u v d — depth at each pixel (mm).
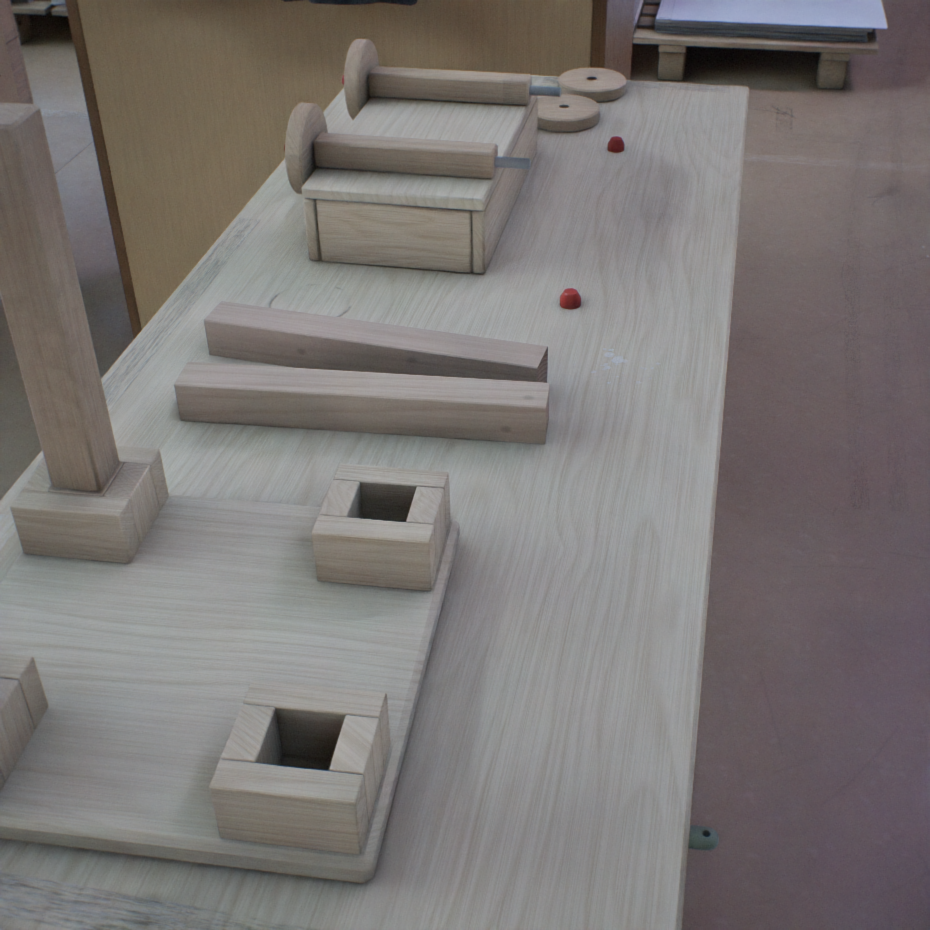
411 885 624
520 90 1278
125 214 2285
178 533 824
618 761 686
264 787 602
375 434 945
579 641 762
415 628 747
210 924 608
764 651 1817
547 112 1437
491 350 975
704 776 1634
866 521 2055
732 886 1499
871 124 3462
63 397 752
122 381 1011
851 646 1822
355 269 1163
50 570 796
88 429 768
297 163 1136
